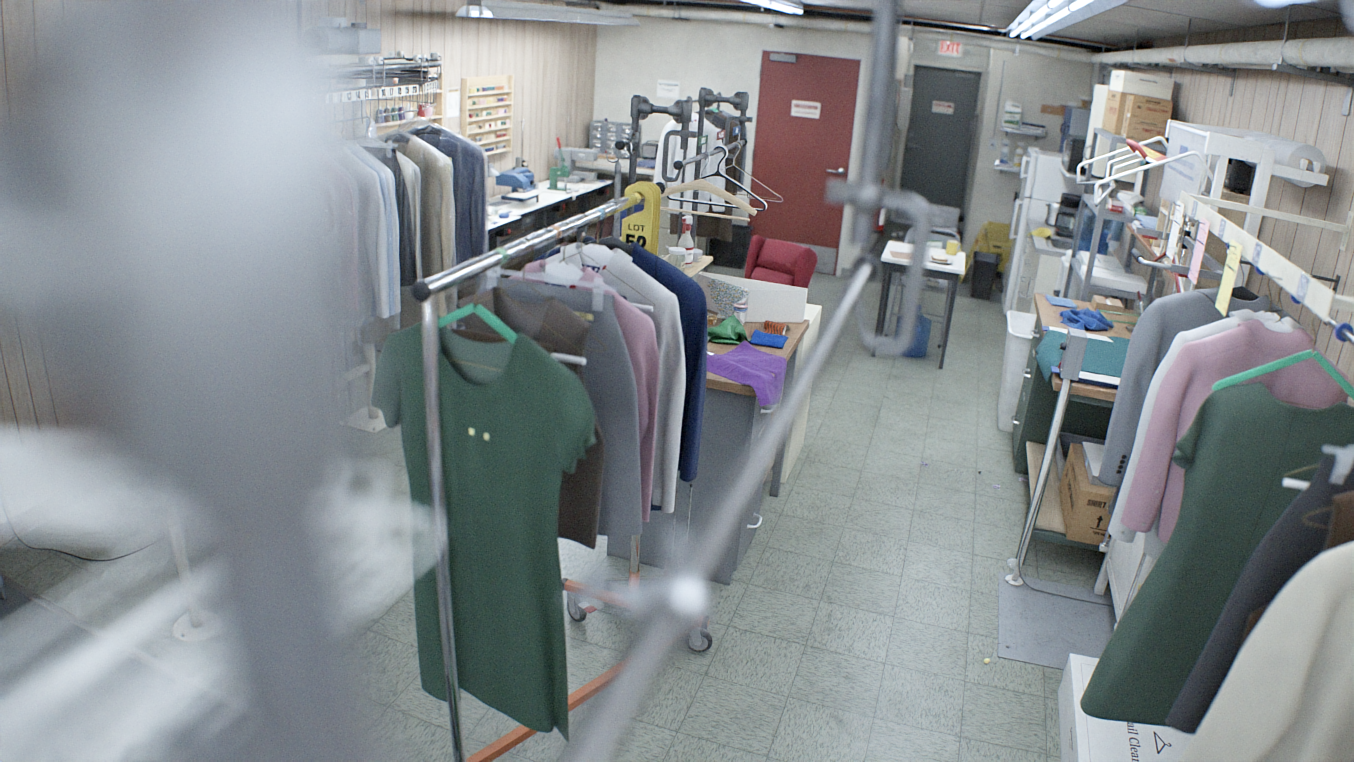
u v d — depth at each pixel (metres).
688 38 7.886
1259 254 1.640
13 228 0.104
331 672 0.134
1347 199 2.223
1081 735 2.503
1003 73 8.410
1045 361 3.617
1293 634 1.118
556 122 7.720
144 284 0.097
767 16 7.348
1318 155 2.305
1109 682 2.054
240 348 0.102
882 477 4.478
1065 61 8.160
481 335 1.822
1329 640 1.124
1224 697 1.248
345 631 0.136
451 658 1.815
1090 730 2.523
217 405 0.104
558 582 1.864
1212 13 3.062
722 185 6.511
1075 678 2.764
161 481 0.107
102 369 0.113
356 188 0.114
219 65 0.090
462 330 1.837
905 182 10.990
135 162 0.091
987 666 3.090
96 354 0.109
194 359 0.101
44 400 3.343
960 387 5.747
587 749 0.311
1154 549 2.258
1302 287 1.391
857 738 2.728
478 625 1.972
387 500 3.922
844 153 7.789
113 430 0.127
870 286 7.970
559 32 7.412
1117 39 6.063
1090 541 3.560
